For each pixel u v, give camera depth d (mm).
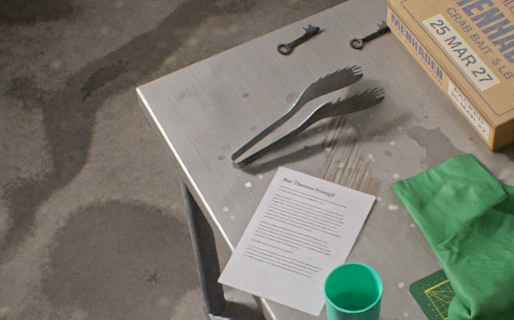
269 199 1902
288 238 1865
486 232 1838
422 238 1857
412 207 1868
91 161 3071
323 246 1855
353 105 1956
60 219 2982
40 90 3202
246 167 1940
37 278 2895
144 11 3335
